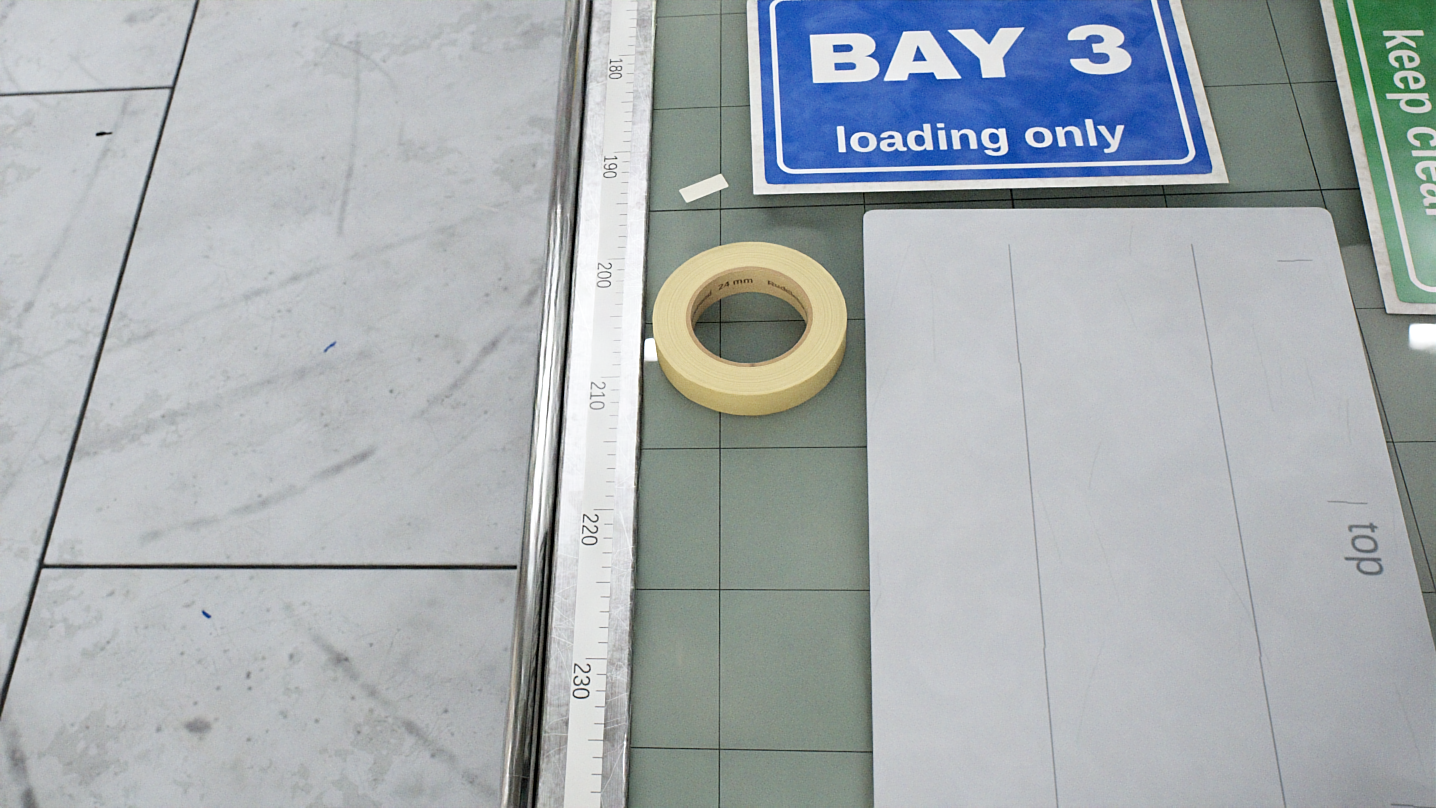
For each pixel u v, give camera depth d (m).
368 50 2.667
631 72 1.286
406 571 2.076
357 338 2.312
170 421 2.270
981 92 1.213
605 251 1.181
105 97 2.687
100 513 2.193
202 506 2.178
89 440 2.269
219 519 2.162
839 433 1.074
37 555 2.167
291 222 2.463
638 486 1.069
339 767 1.930
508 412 2.201
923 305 1.110
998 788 0.907
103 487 2.218
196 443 2.241
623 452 1.077
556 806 0.940
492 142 2.505
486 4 2.695
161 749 1.975
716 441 1.084
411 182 2.478
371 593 2.064
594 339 1.135
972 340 1.088
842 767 0.940
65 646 2.078
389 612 2.044
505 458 2.157
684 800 0.942
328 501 2.155
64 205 2.550
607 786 0.942
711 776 0.948
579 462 1.077
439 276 2.360
